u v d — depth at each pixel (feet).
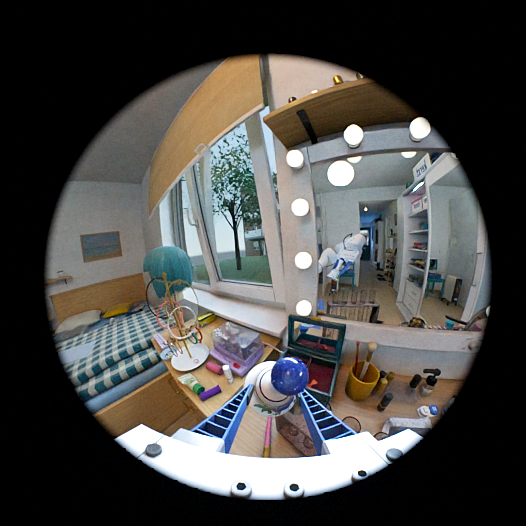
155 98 1.434
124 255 5.141
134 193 5.028
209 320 2.334
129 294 5.356
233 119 1.047
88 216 3.347
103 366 1.422
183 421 2.104
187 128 1.548
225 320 2.436
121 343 2.079
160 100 1.555
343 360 1.397
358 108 0.538
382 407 0.702
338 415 0.809
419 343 0.782
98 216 3.756
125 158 3.019
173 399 2.140
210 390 0.978
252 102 0.869
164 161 2.241
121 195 4.482
